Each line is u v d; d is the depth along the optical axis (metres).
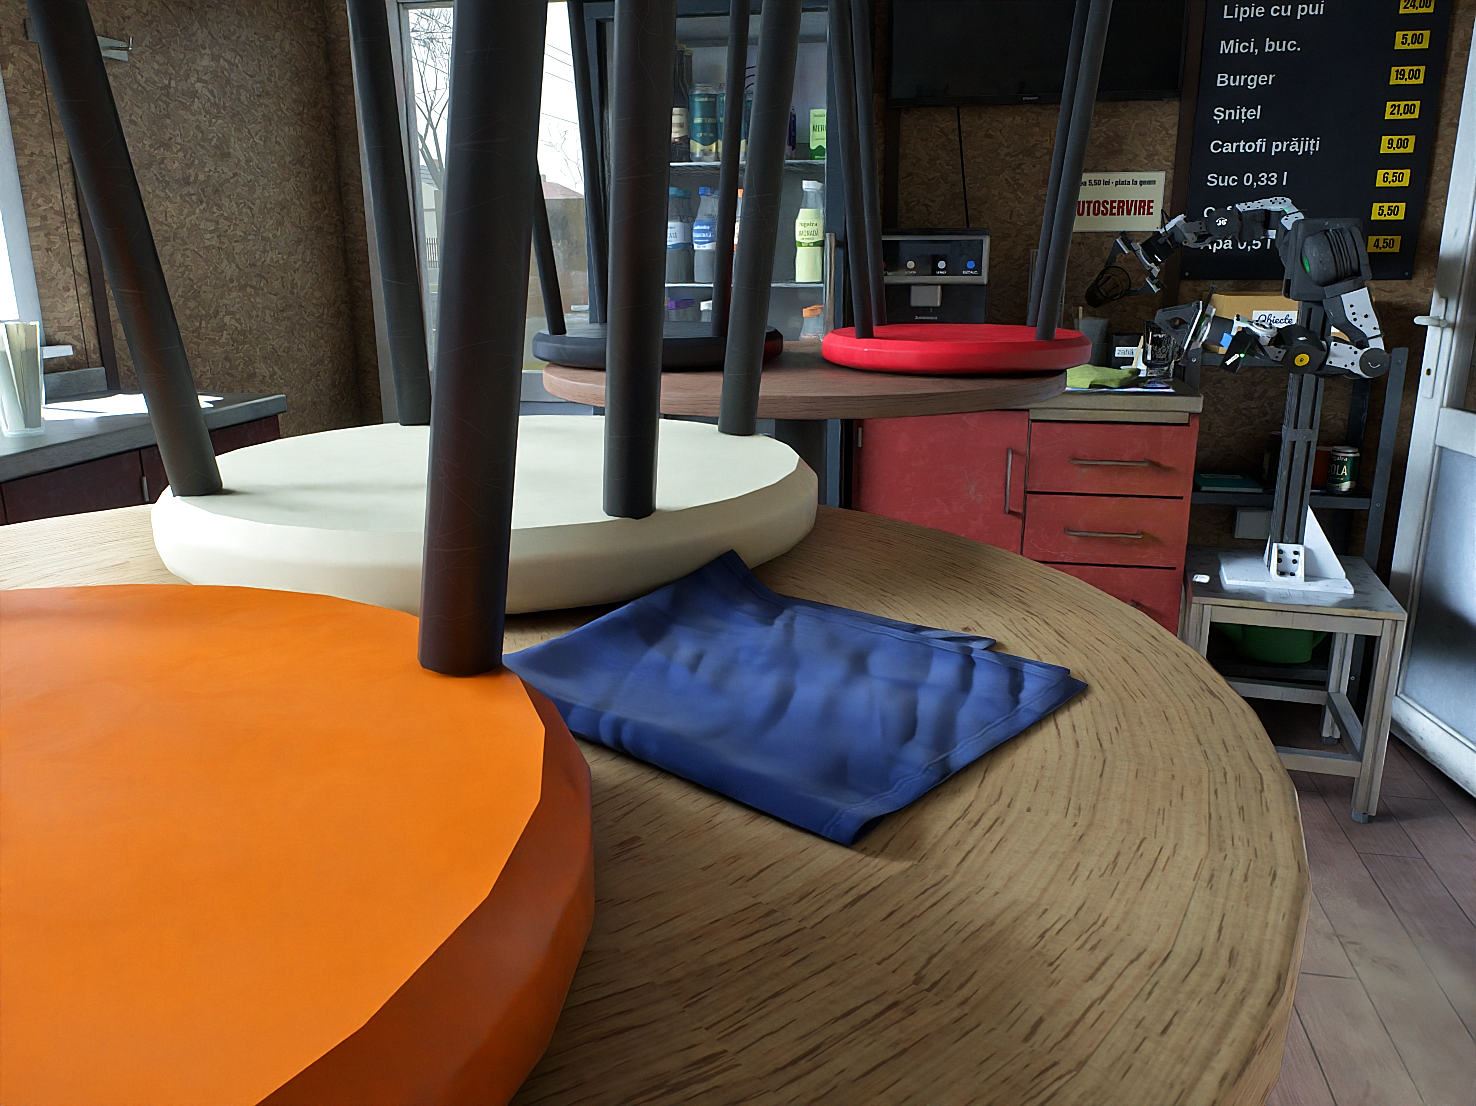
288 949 0.178
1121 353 2.830
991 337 1.320
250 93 2.954
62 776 0.236
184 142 2.717
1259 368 3.011
